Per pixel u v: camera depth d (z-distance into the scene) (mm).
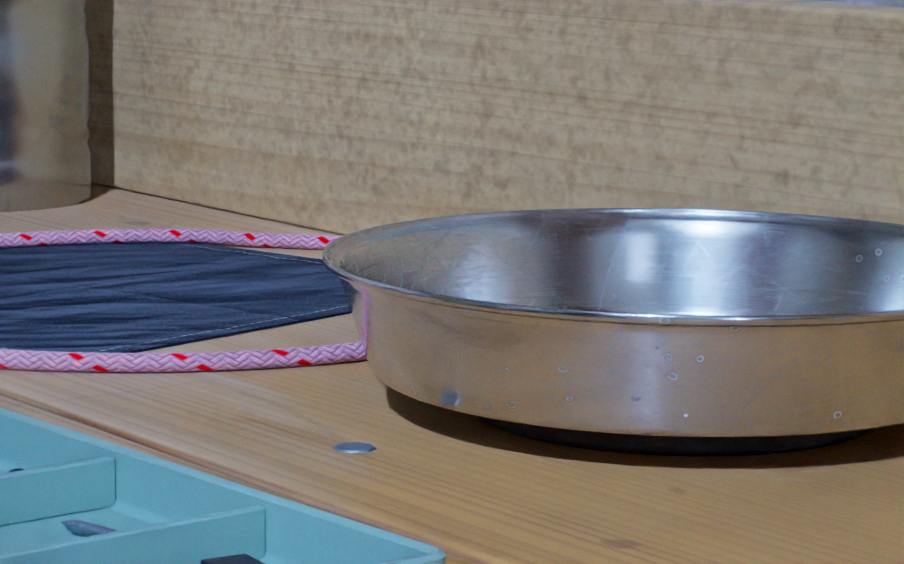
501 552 429
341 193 792
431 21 744
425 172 756
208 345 612
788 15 628
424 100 751
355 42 775
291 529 408
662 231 605
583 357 473
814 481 482
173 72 862
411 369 502
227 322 638
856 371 476
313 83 796
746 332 465
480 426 526
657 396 473
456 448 506
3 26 827
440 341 490
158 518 436
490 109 727
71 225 812
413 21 750
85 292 680
